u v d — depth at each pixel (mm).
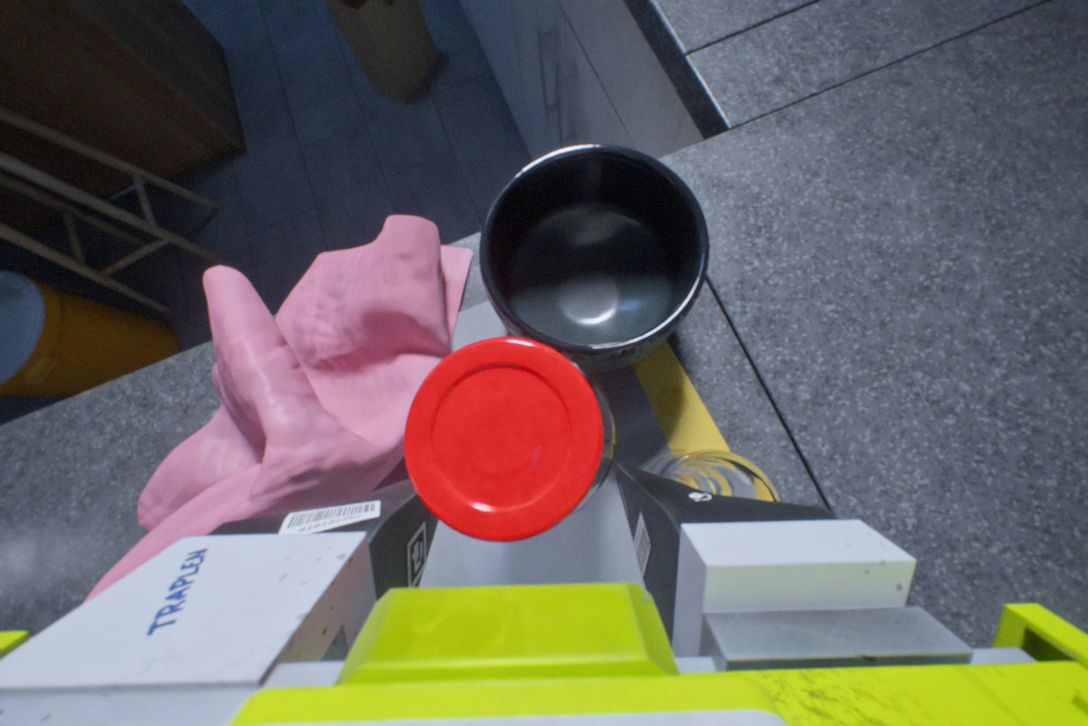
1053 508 199
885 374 221
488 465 75
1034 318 219
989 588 195
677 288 200
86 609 53
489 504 74
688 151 262
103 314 1106
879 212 241
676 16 286
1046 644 59
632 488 108
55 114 1154
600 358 166
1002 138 243
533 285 229
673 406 227
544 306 229
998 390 213
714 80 272
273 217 1378
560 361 78
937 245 233
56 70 1066
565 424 76
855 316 229
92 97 1150
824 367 224
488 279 173
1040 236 228
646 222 217
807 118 259
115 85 1143
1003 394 213
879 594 61
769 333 232
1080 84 246
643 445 223
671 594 76
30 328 931
